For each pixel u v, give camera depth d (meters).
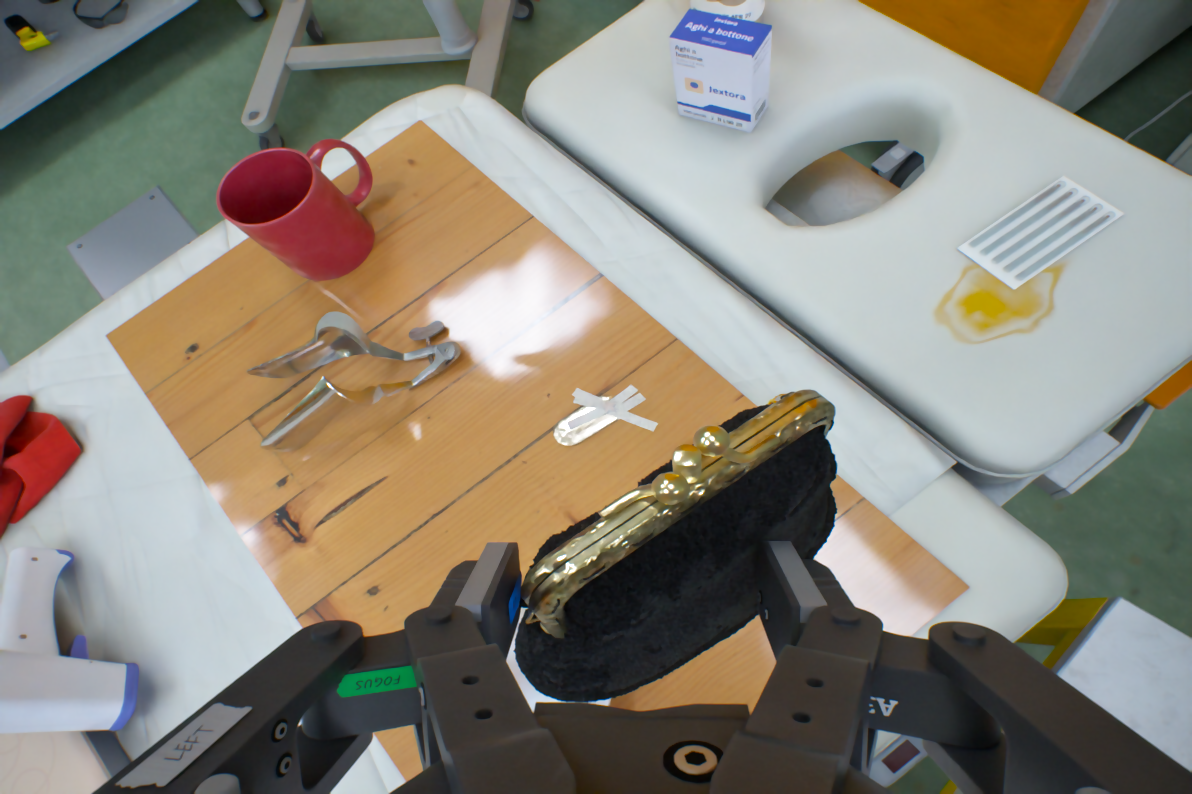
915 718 0.124
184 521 0.577
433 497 0.544
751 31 0.540
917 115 0.625
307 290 0.638
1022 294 0.522
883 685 0.125
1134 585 1.044
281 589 0.539
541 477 0.535
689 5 0.682
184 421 0.610
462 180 0.651
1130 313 0.503
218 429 0.601
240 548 0.559
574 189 0.627
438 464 0.554
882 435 0.503
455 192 0.648
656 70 0.660
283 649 0.126
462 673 0.109
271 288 0.646
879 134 0.665
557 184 0.632
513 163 0.650
